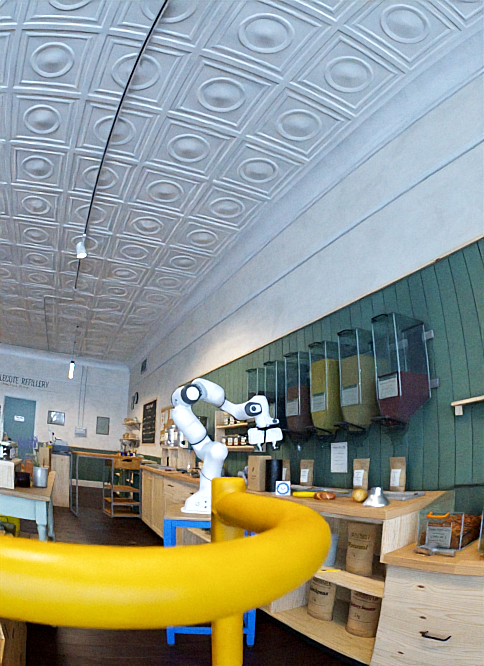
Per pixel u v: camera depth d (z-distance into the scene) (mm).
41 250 3899
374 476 1878
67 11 1152
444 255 1639
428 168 1794
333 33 1437
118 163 2643
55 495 5061
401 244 1993
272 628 1649
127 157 2584
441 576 882
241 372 3578
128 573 229
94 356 8749
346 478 2077
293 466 2586
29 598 179
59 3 1065
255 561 286
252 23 1427
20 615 173
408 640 867
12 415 7922
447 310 1617
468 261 1510
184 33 1495
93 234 3660
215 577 254
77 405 8708
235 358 3712
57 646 1095
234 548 296
